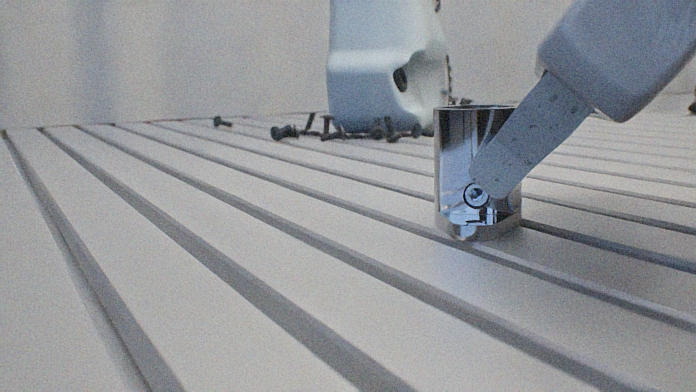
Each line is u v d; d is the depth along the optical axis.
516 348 0.215
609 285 0.250
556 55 0.246
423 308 0.232
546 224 0.344
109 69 1.077
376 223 0.357
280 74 1.180
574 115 0.298
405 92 0.792
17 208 0.425
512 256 0.291
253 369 0.189
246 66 1.150
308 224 0.359
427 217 0.367
